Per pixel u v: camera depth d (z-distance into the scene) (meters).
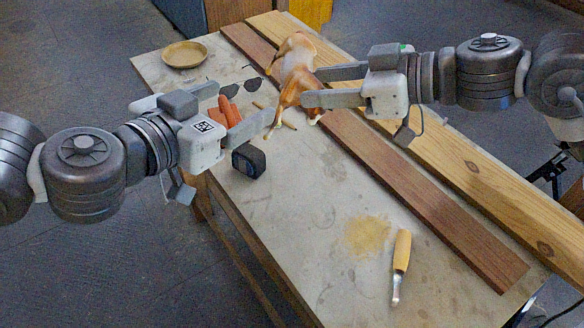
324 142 0.937
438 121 1.005
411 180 0.836
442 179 0.859
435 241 0.753
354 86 1.068
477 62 0.389
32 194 0.317
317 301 0.664
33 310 1.472
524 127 2.313
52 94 2.403
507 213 0.782
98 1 3.318
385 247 0.741
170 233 1.733
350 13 3.275
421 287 0.687
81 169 0.307
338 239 0.751
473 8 3.432
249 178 0.852
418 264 0.718
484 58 0.384
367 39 2.978
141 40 2.878
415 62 0.432
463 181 0.838
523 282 0.697
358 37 2.995
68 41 2.847
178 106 0.386
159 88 1.068
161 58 1.173
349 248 0.738
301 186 0.840
